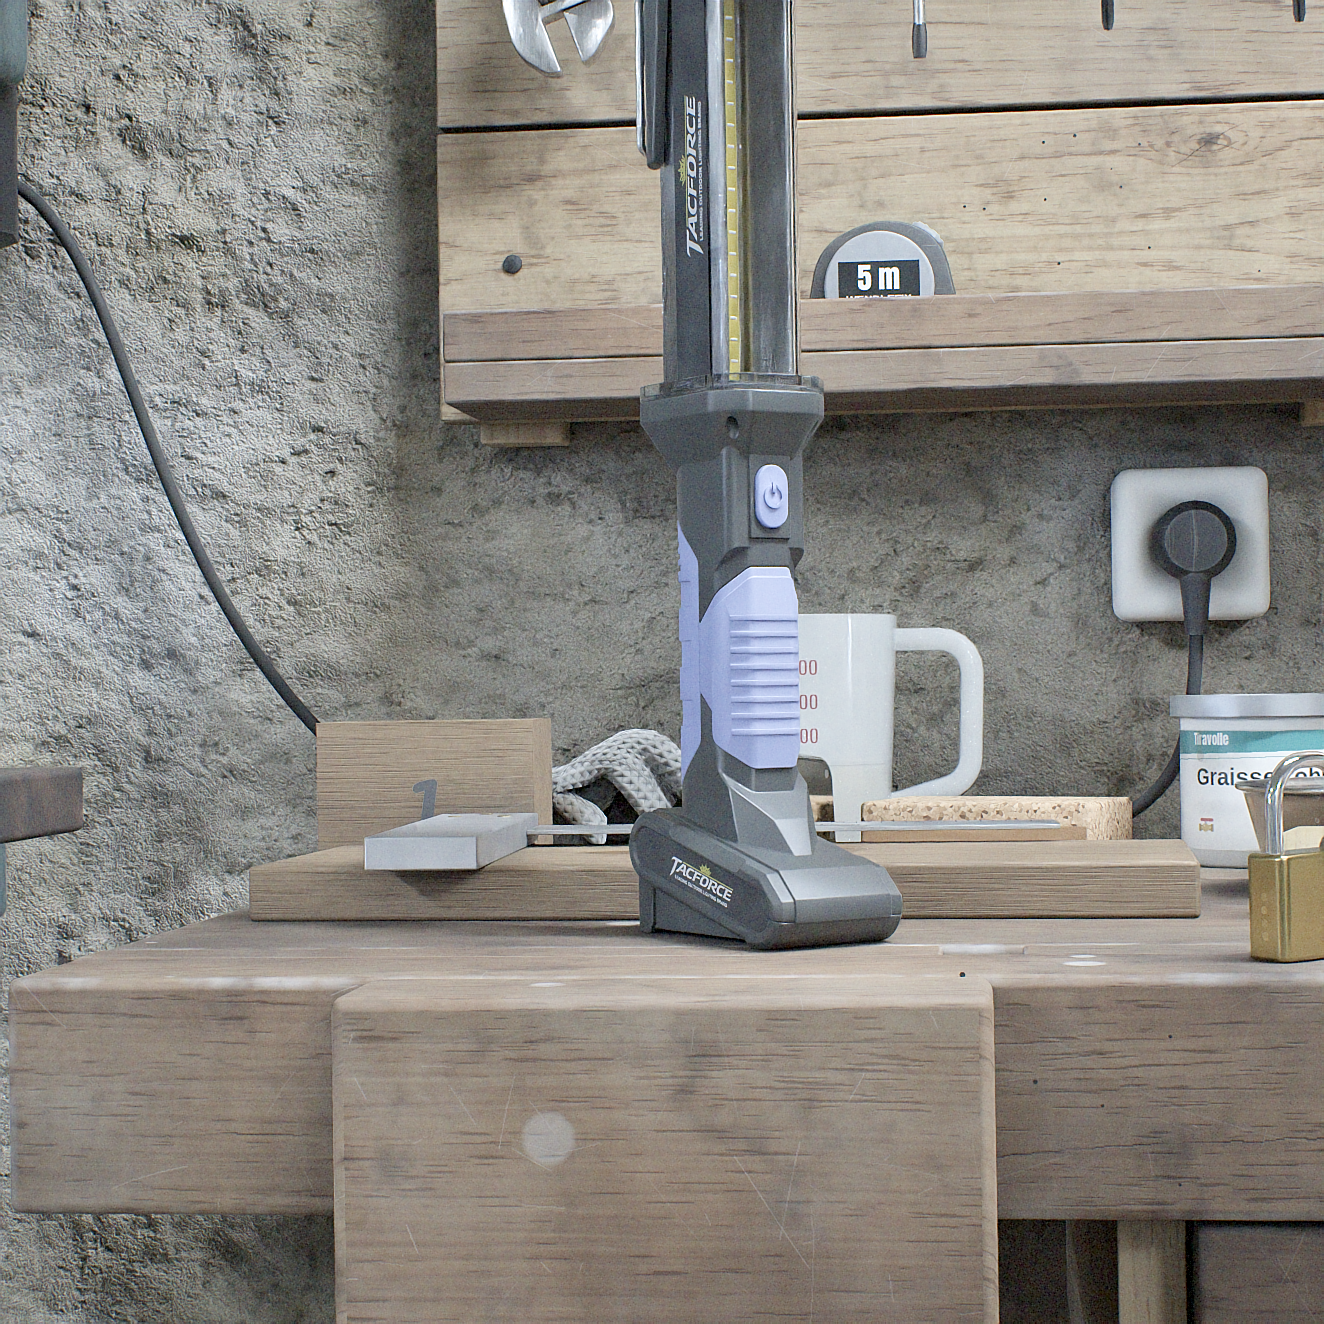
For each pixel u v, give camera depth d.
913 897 0.966
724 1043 0.739
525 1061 0.745
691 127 0.910
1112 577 1.410
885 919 0.878
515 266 1.409
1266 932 0.802
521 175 1.412
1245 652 1.414
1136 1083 0.778
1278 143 1.369
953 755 1.433
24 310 1.496
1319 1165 0.772
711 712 0.903
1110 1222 0.847
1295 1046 0.773
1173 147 1.375
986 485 1.431
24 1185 0.814
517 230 1.412
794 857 0.882
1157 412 1.421
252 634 1.477
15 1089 0.815
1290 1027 0.773
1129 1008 0.778
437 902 0.991
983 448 1.431
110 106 1.496
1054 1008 0.780
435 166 1.471
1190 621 1.354
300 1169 0.805
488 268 1.413
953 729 1.433
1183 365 1.285
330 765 1.139
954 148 1.387
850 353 1.302
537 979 0.789
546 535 1.459
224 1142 0.807
